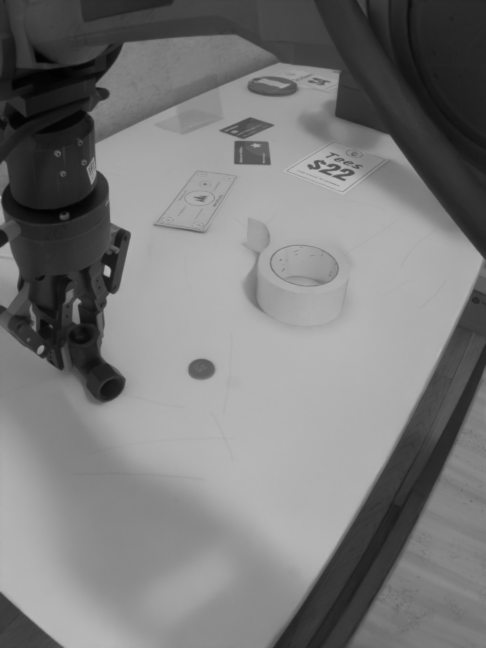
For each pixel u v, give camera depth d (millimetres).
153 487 392
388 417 447
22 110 269
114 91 836
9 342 496
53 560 341
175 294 556
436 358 500
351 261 608
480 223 76
